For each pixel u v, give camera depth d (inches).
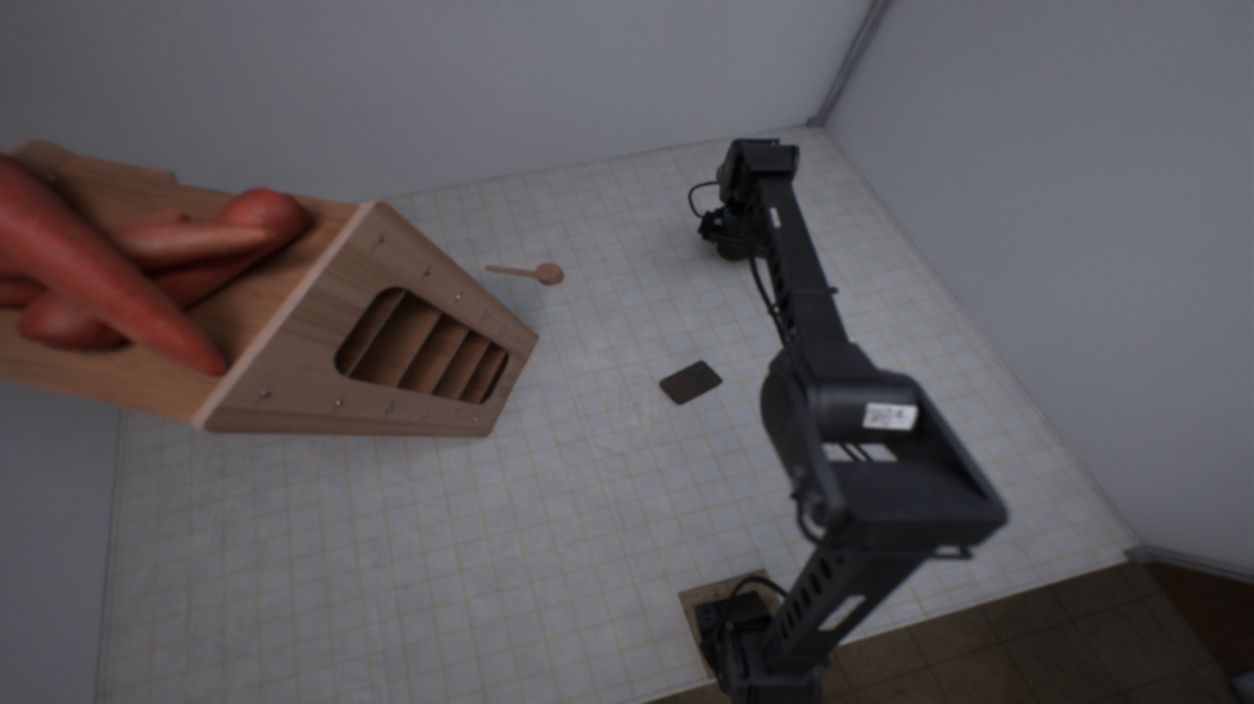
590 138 28.32
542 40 21.07
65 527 19.67
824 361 8.56
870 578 7.27
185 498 21.73
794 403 7.78
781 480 22.09
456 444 22.79
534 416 23.38
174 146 22.03
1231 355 15.29
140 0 16.00
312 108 21.75
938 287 26.55
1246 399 15.35
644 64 23.75
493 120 25.08
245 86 19.93
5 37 16.14
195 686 18.72
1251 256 13.93
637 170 30.23
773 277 12.33
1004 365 24.55
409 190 29.15
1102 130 16.37
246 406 9.23
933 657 48.57
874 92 26.19
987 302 24.16
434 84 22.02
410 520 21.34
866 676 47.88
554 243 27.81
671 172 30.16
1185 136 14.33
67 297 7.59
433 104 23.14
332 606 19.90
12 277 8.14
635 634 19.48
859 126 28.47
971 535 6.16
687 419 23.32
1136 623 49.86
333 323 10.67
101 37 16.83
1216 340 15.52
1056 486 21.98
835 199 29.23
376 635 19.46
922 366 24.52
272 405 9.82
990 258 22.94
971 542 6.31
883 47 24.35
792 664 11.25
